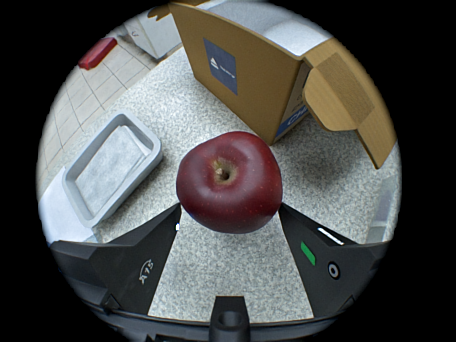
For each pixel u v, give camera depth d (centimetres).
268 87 11.5
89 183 18.5
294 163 17.6
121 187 16.8
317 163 17.2
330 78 7.5
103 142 20.3
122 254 6.4
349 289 5.1
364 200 15.5
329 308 6.2
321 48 7.5
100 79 156.6
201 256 16.7
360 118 7.8
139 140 21.2
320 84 7.5
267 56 9.4
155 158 17.1
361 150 16.8
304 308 13.9
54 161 138.7
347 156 16.9
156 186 19.4
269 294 14.8
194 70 20.6
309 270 8.1
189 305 15.6
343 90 7.6
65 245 5.1
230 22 9.4
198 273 16.3
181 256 17.0
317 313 7.1
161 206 18.7
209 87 20.8
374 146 7.9
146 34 109.3
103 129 19.3
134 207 19.2
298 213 9.9
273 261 15.6
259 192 8.7
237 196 8.8
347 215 15.4
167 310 15.8
